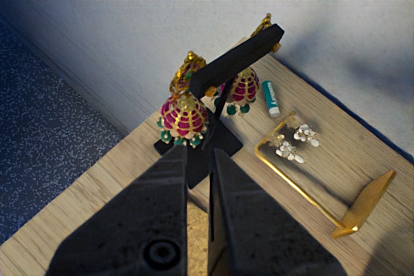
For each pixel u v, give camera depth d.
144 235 0.057
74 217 0.220
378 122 0.309
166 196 0.070
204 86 0.123
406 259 0.248
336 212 0.256
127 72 0.713
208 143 0.238
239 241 0.060
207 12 0.371
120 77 0.774
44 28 0.943
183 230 0.060
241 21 0.343
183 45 0.463
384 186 0.224
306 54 0.312
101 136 1.195
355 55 0.273
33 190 1.065
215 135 0.259
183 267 0.051
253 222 0.066
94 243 0.053
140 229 0.058
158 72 0.595
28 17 0.983
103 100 1.083
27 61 1.287
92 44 0.742
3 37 1.320
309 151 0.278
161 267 0.050
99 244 0.053
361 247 0.246
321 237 0.244
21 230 0.210
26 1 0.869
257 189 0.080
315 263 0.057
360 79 0.288
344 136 0.292
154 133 0.260
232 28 0.361
